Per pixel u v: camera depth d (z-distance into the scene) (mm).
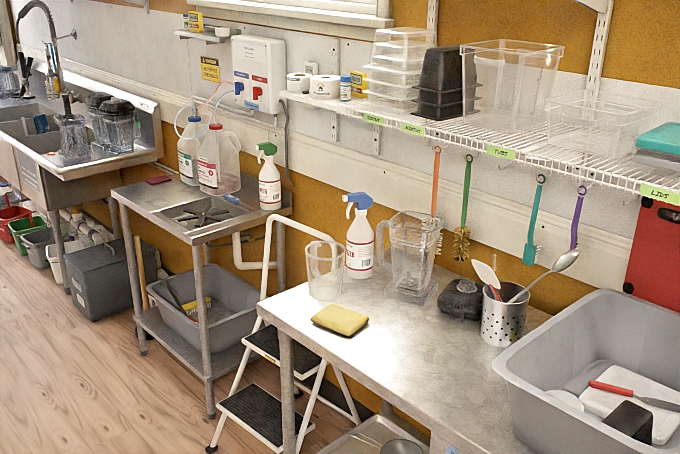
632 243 1532
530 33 1629
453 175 1939
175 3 2863
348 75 1953
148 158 3246
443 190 1966
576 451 1202
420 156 2017
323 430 2627
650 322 1497
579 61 1554
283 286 2725
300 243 2645
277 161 2575
